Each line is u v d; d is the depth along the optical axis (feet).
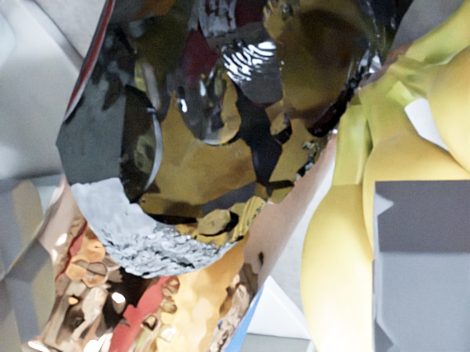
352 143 0.608
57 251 0.602
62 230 0.614
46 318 0.271
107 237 0.422
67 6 0.778
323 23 0.476
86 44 0.818
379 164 0.528
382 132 0.571
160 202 0.413
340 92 0.507
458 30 0.554
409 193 0.222
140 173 0.405
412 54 0.603
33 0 0.787
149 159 0.408
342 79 0.505
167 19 0.401
